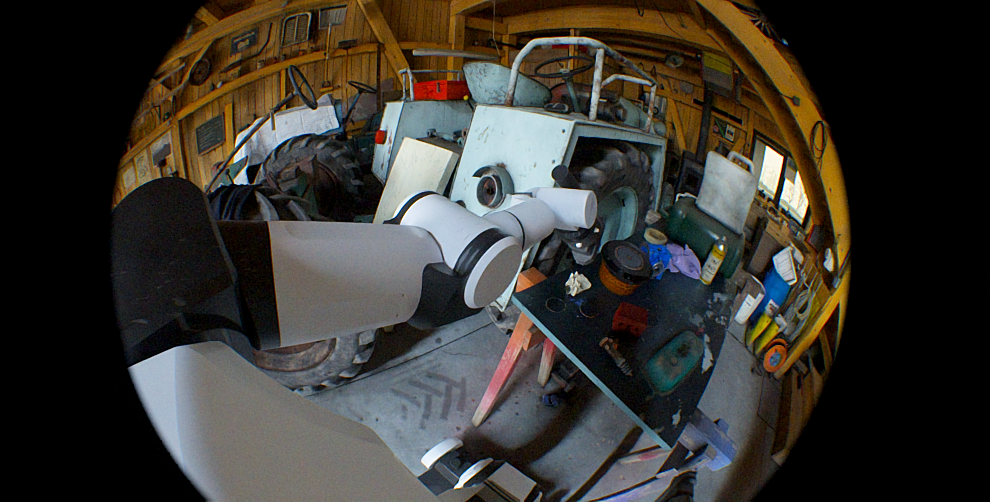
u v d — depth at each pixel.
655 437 0.296
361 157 2.445
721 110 2.309
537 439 0.953
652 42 2.100
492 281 0.235
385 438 0.910
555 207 0.424
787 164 1.398
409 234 0.216
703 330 0.491
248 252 0.098
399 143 1.595
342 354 0.958
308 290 0.126
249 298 0.093
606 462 0.786
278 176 1.537
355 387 1.121
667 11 1.222
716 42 0.936
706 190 0.698
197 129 1.470
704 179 0.698
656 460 0.705
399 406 1.073
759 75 0.668
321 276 0.134
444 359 1.342
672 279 0.682
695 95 2.766
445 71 1.818
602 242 1.341
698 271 0.702
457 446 0.814
